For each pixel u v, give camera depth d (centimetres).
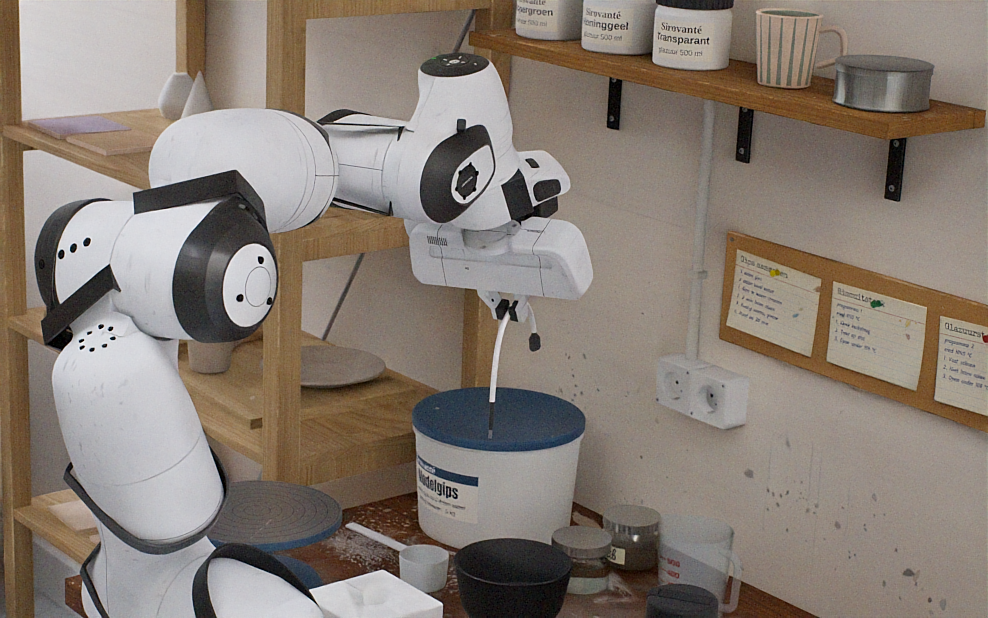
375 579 235.0
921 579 244.0
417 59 308.5
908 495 243.7
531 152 208.2
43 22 405.3
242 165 163.9
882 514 247.5
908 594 246.1
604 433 286.8
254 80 346.1
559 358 292.2
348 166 193.8
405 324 321.5
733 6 254.5
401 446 295.6
